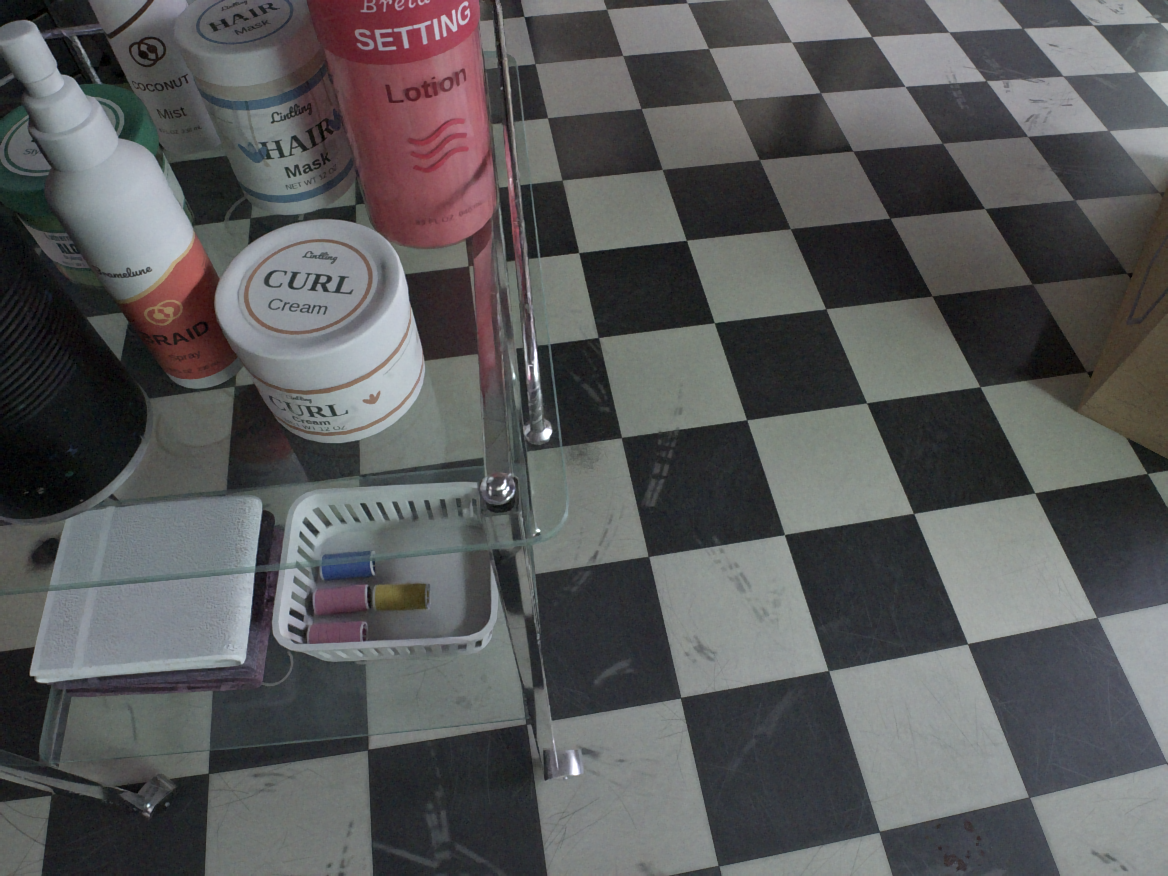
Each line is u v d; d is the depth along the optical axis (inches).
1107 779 44.04
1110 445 56.22
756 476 54.78
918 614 49.48
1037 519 53.03
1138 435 55.78
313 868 41.69
